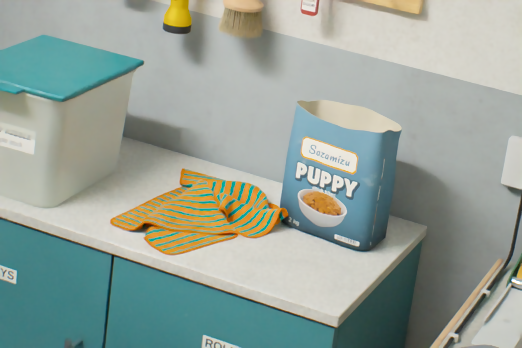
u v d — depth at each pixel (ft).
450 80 7.630
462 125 7.663
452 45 7.578
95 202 7.440
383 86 7.792
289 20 7.924
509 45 7.454
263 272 6.916
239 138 8.227
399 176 7.881
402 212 7.926
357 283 6.959
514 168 7.518
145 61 8.356
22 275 7.270
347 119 7.537
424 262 7.944
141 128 8.476
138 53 8.362
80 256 7.097
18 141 7.173
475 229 7.775
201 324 6.905
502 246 7.736
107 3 8.366
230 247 7.145
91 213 7.293
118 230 7.137
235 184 7.771
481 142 7.643
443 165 7.761
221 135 8.270
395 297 7.587
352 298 6.784
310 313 6.628
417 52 7.667
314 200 7.385
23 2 8.598
